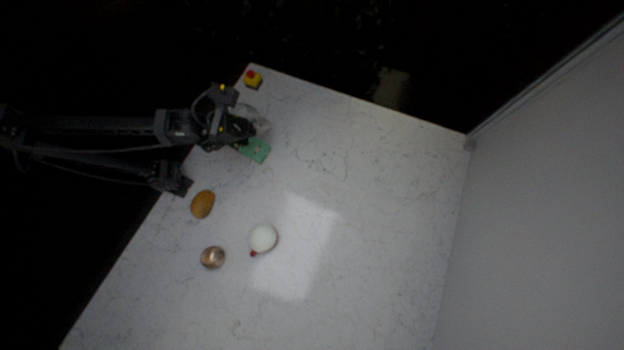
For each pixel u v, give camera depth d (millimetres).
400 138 1030
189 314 791
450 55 1892
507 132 805
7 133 476
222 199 933
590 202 453
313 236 882
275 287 821
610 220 409
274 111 1080
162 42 2387
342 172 974
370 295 812
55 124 482
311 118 1066
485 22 1590
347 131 1042
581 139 523
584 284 411
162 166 776
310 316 789
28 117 475
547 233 516
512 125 793
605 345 354
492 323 567
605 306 371
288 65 2044
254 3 1596
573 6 1348
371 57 1629
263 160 974
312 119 1064
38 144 567
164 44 2336
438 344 733
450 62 1945
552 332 431
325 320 785
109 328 778
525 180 640
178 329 776
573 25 950
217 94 582
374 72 1690
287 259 853
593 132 502
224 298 808
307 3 1456
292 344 762
